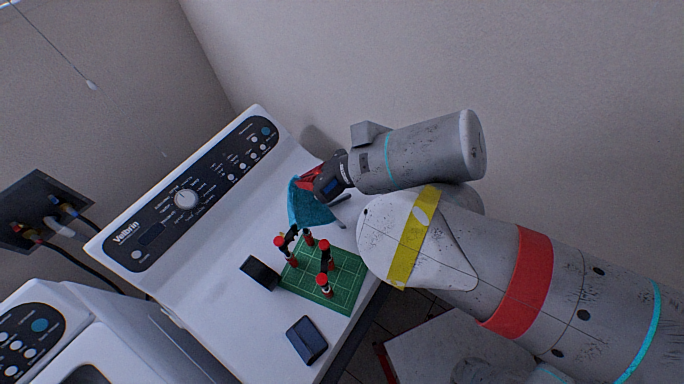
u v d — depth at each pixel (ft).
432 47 1.984
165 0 3.282
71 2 2.648
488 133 2.248
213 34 3.502
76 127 3.157
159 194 2.634
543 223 2.637
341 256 2.779
